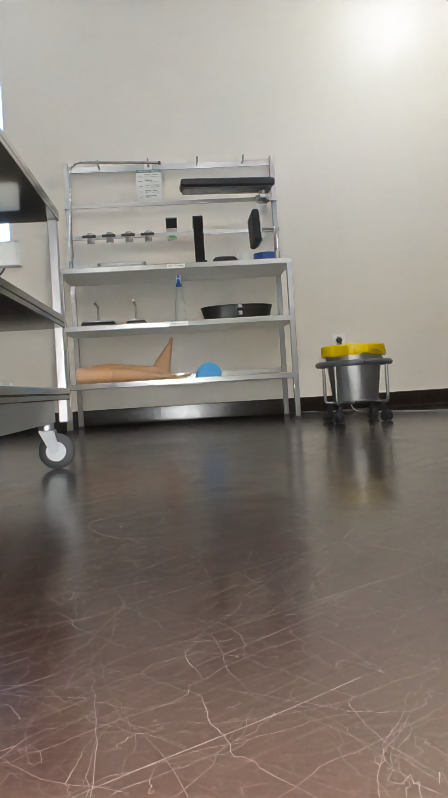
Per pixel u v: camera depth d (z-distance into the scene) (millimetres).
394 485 1133
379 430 2357
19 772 328
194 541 806
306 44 4025
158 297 3973
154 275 3699
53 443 1718
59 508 1108
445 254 4078
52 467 1727
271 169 3952
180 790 305
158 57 3971
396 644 457
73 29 3940
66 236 3939
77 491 1295
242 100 4002
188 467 1584
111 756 338
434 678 403
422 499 989
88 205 3853
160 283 3973
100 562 732
